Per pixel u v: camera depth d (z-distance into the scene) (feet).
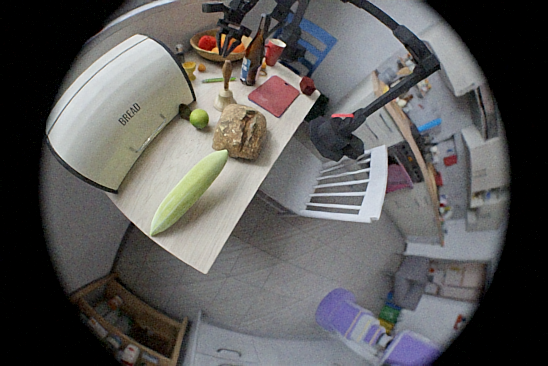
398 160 2.892
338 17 1.806
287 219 3.836
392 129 2.554
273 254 3.479
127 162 0.708
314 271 3.829
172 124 0.987
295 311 3.304
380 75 2.351
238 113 0.948
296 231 3.867
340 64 3.106
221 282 2.818
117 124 0.512
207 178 0.806
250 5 0.537
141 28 0.405
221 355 1.304
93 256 0.986
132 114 0.587
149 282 2.076
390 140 2.829
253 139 1.002
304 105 1.647
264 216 3.605
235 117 0.939
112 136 0.507
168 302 2.131
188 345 1.358
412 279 3.440
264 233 3.511
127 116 0.558
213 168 0.810
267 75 1.534
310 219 4.122
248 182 1.168
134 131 0.660
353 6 1.324
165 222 0.730
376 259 5.198
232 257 3.076
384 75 2.248
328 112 4.764
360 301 4.390
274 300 3.179
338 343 2.732
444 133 2.374
